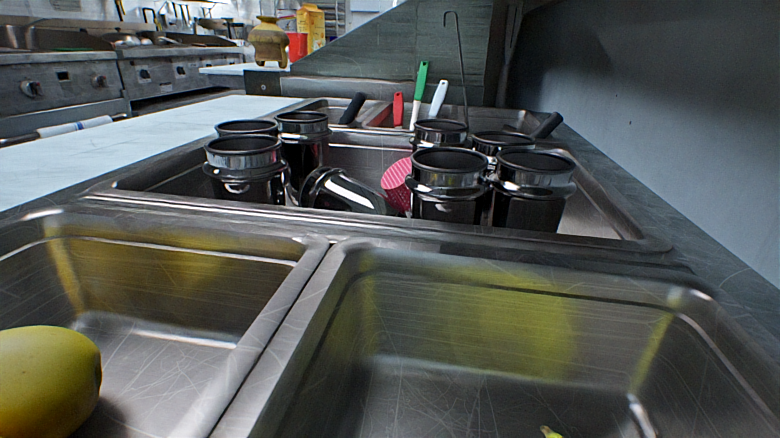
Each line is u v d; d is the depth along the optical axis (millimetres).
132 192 351
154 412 259
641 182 454
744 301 243
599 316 263
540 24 1238
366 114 754
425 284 276
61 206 319
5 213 321
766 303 242
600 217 395
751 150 320
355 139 604
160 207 335
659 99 472
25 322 297
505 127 583
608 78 637
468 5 976
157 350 309
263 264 293
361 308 284
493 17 2184
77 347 229
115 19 2862
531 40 1369
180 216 327
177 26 3340
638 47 541
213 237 293
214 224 298
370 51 1075
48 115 1611
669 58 458
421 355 299
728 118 350
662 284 249
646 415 264
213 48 2660
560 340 275
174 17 3445
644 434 255
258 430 147
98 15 2726
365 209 434
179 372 290
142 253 308
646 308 256
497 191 372
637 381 273
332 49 1089
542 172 338
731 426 200
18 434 200
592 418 266
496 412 268
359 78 1124
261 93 1111
